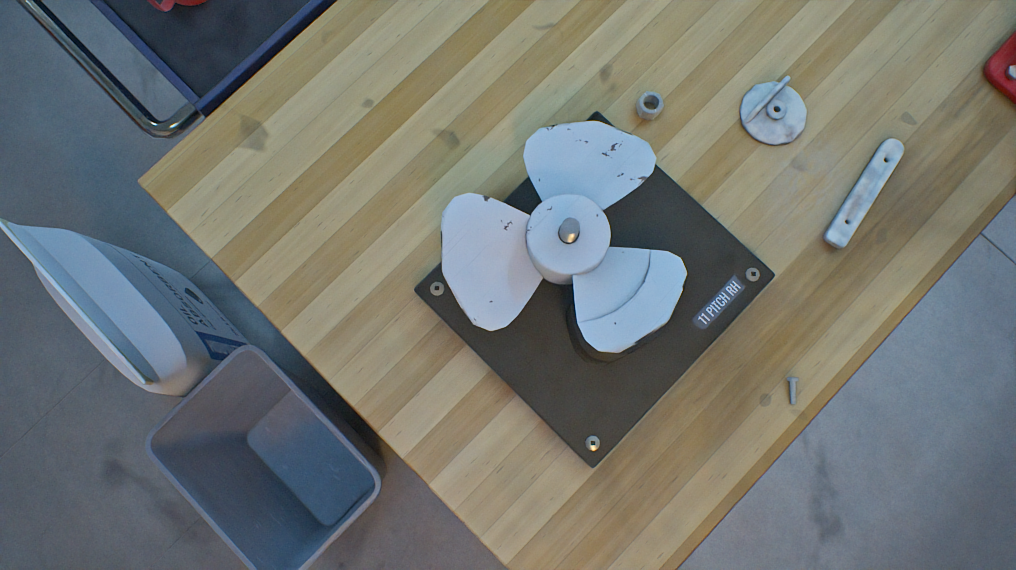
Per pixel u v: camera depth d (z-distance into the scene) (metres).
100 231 1.826
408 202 0.905
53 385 1.762
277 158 0.915
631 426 0.839
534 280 0.829
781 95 0.916
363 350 0.874
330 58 0.937
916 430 1.737
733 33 0.941
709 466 0.850
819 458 1.727
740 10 0.946
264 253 0.894
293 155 0.915
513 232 0.804
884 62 0.934
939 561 1.687
